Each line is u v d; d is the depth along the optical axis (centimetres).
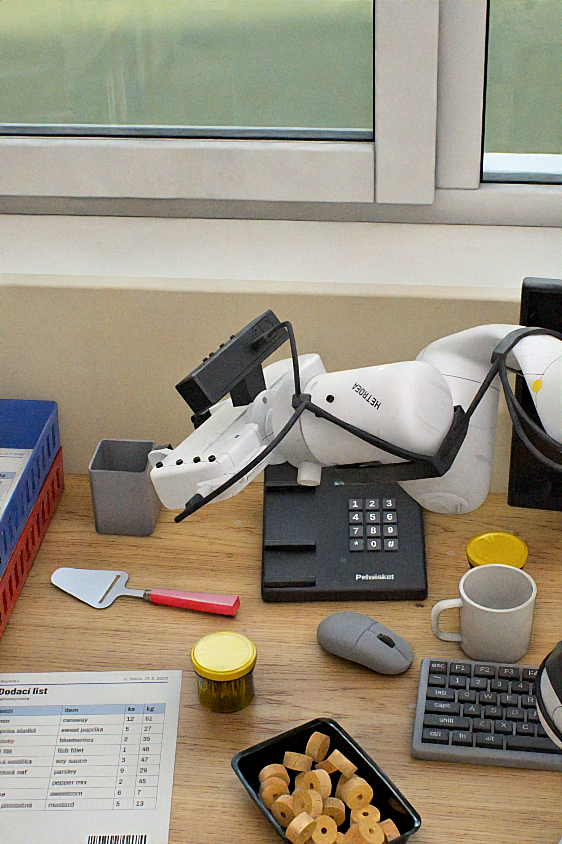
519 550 165.8
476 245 184.8
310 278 178.4
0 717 154.3
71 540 180.4
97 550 178.5
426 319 175.0
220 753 149.1
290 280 178.1
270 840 139.2
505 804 142.1
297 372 117.1
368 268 180.2
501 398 179.6
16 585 170.3
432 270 179.3
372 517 174.0
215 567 175.0
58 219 195.3
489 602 163.0
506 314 173.3
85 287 178.3
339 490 177.4
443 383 115.5
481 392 112.0
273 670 159.4
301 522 174.3
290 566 170.2
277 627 165.5
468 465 117.2
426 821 140.6
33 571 175.4
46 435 178.5
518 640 156.7
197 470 117.3
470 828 139.7
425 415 112.9
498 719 149.6
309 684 157.4
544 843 137.8
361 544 171.5
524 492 163.8
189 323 179.4
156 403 186.1
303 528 173.7
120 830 140.7
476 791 143.7
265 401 123.4
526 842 138.0
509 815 140.9
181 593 168.4
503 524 180.5
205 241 188.1
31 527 175.4
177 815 142.2
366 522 173.7
